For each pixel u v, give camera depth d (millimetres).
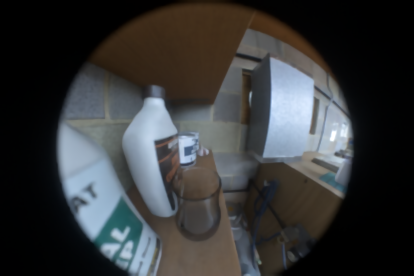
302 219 173
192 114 466
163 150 91
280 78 233
